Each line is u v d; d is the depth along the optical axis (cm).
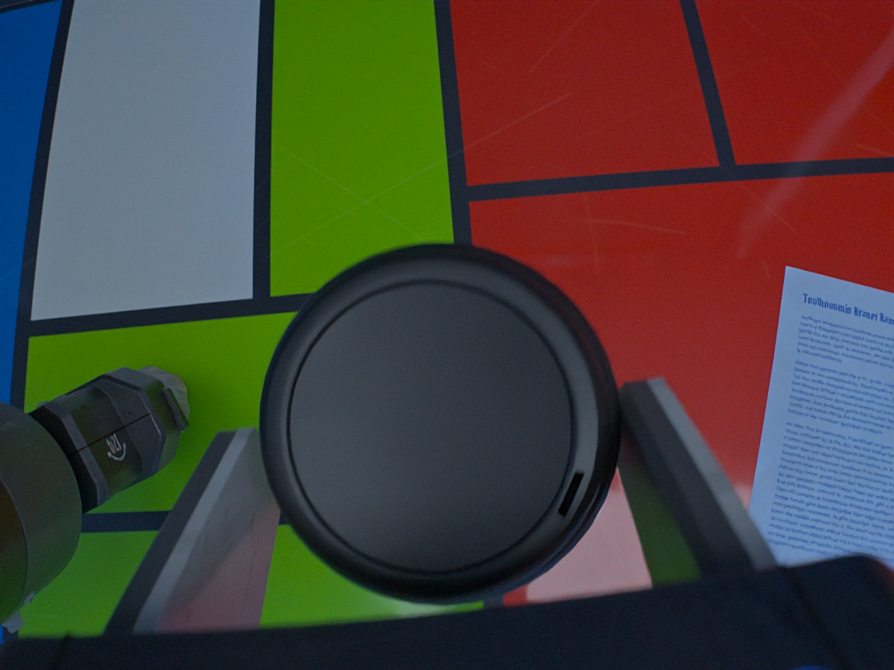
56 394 45.2
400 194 47.3
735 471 41.3
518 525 10.9
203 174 48.7
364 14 51.5
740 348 43.2
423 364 11.5
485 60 49.7
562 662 5.8
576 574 40.4
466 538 11.1
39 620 41.3
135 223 48.1
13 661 6.4
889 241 44.4
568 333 11.0
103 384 31.7
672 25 49.7
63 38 53.1
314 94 49.9
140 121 50.3
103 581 41.8
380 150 48.3
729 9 49.9
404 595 11.0
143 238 47.7
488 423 11.2
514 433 11.1
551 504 10.8
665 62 48.9
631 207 46.1
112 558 42.1
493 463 11.1
